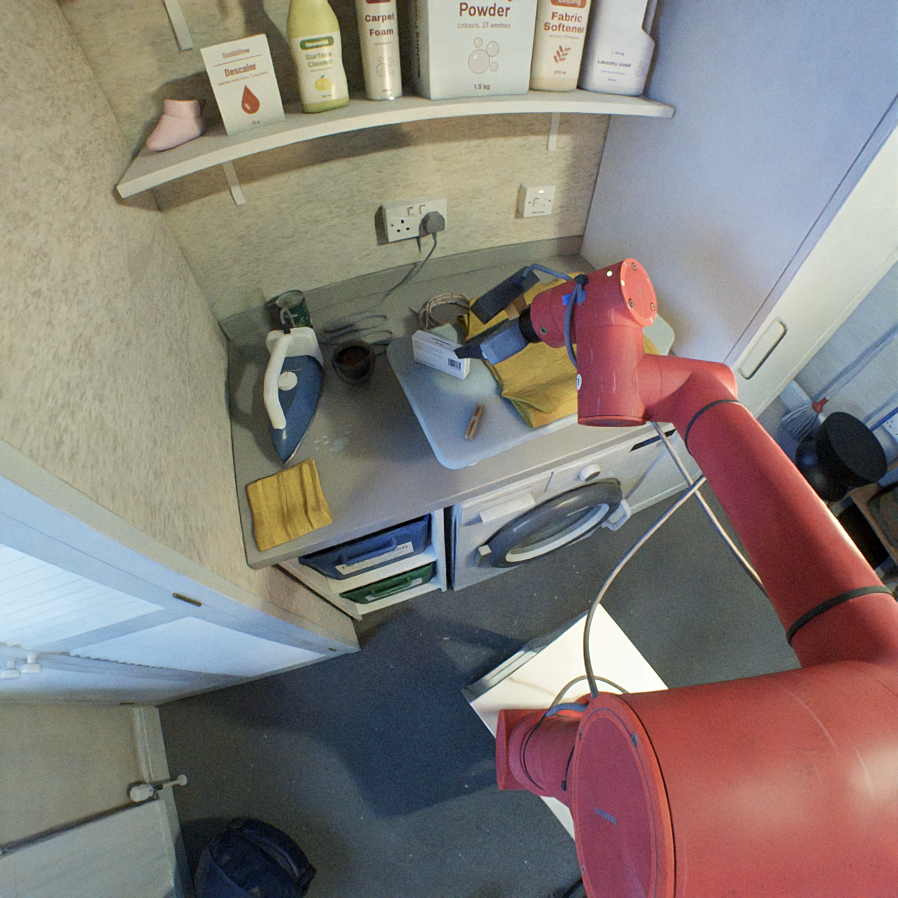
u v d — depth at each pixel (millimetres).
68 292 320
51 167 300
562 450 766
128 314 450
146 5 361
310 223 794
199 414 646
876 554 1486
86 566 339
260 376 873
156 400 491
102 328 380
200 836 1012
